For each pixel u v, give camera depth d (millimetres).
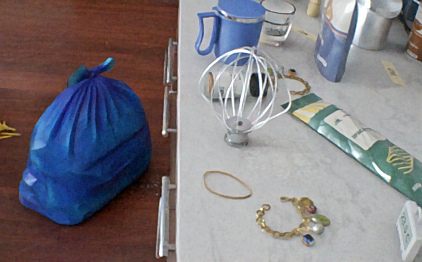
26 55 2694
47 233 1768
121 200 1940
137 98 1924
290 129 826
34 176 1789
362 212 692
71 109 1679
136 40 2952
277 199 695
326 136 810
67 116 1675
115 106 1792
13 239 1726
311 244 630
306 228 653
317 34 1123
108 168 1795
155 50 2883
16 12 3087
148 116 2382
